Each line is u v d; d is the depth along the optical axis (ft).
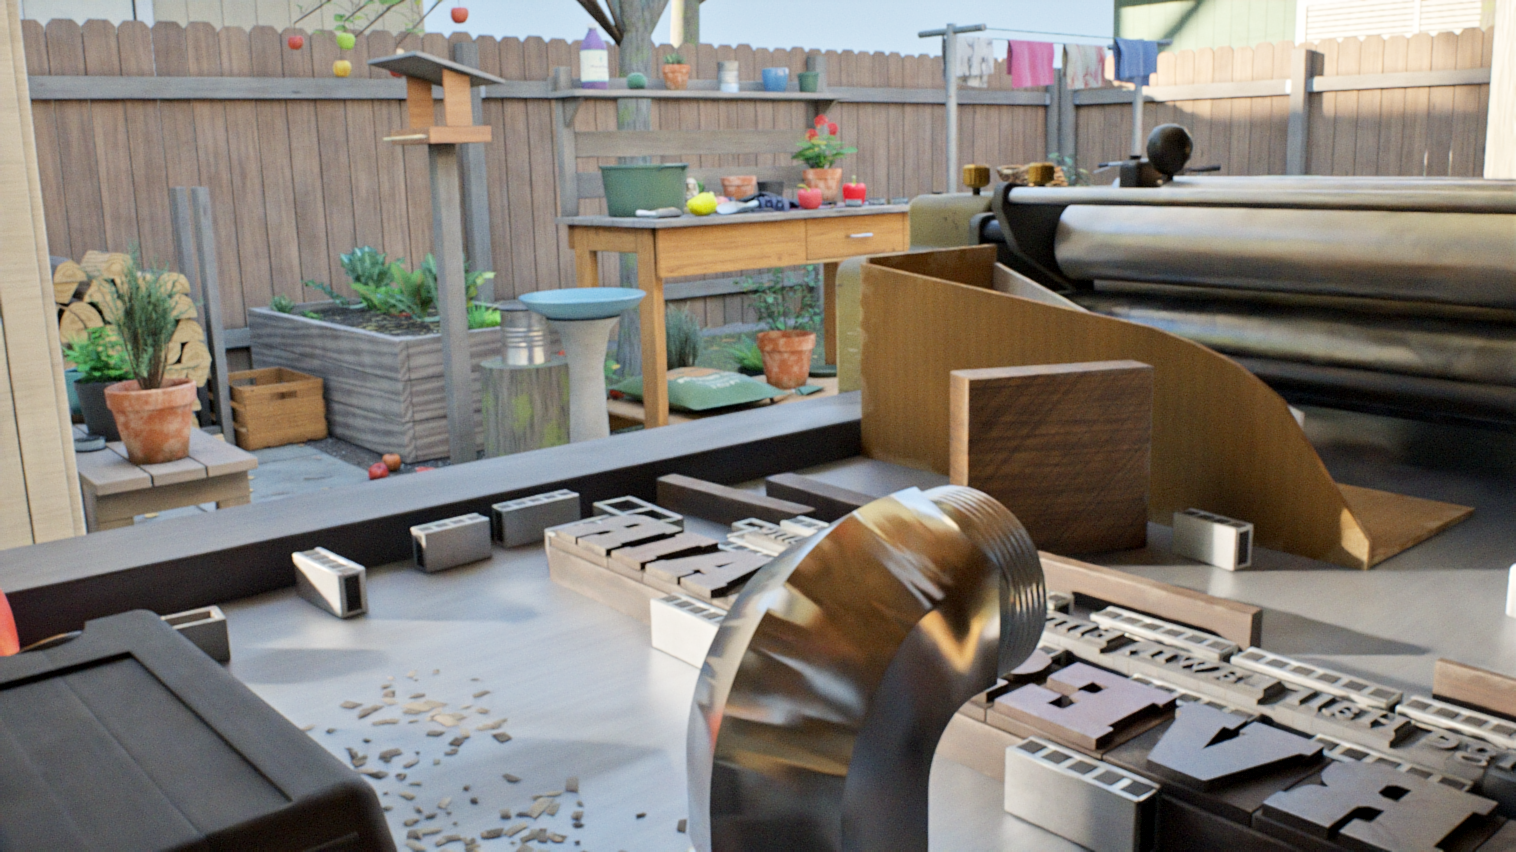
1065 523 1.887
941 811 1.167
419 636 1.639
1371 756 1.113
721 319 25.578
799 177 16.442
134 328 8.166
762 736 0.737
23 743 0.666
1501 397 2.022
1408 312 2.394
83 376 8.945
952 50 16.454
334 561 1.755
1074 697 1.222
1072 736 1.155
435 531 1.891
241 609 1.755
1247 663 1.326
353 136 20.237
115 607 1.697
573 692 1.454
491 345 15.443
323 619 1.709
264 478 14.439
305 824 0.589
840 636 0.745
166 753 0.653
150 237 18.488
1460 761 1.070
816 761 0.727
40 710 0.708
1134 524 1.913
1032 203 2.690
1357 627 1.580
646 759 1.285
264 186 19.446
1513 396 2.011
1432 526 1.944
